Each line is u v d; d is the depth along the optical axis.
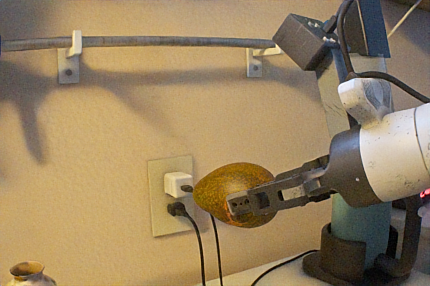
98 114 0.537
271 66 0.668
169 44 0.528
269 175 0.441
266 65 0.663
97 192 0.549
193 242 0.634
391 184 0.317
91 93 0.529
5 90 0.470
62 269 0.533
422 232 0.638
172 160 0.594
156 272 0.608
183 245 0.626
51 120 0.506
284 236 0.727
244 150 0.661
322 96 0.369
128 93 0.554
